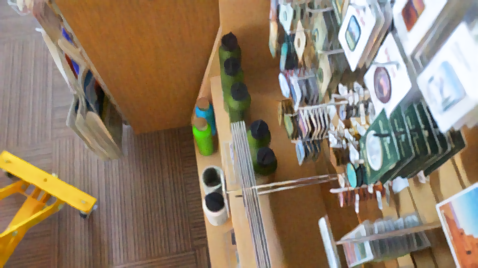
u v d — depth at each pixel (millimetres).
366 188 745
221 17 1169
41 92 1983
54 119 1922
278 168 1308
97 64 1354
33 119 1923
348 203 744
